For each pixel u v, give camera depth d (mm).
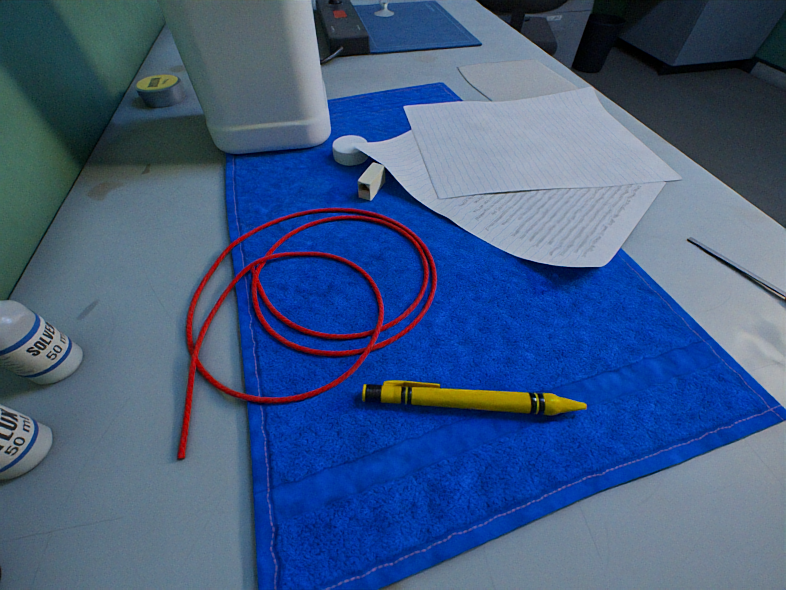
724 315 279
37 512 196
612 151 427
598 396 233
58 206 364
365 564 179
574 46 2225
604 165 407
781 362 253
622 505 198
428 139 436
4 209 303
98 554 185
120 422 227
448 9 803
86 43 459
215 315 279
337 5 715
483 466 207
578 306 279
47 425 226
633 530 191
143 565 182
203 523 193
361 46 614
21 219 318
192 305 280
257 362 249
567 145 434
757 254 321
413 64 600
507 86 544
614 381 239
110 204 365
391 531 187
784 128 2088
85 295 291
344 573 176
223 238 333
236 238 327
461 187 372
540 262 298
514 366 246
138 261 315
